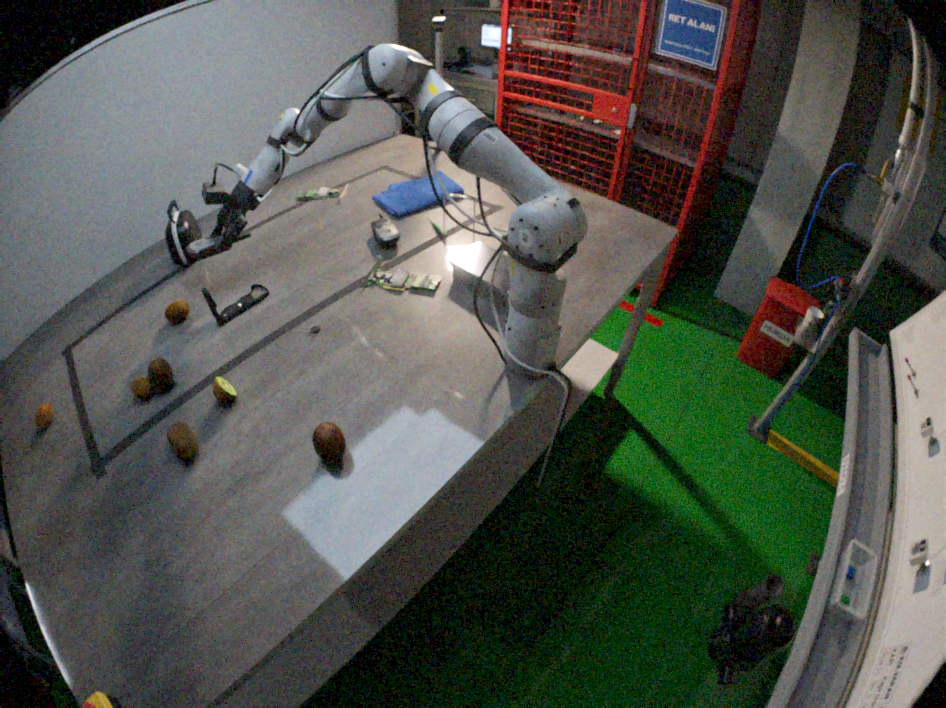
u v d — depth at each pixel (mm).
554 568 1331
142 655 389
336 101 695
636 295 2356
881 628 350
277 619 476
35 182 647
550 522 1447
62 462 579
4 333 722
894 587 384
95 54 591
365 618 994
